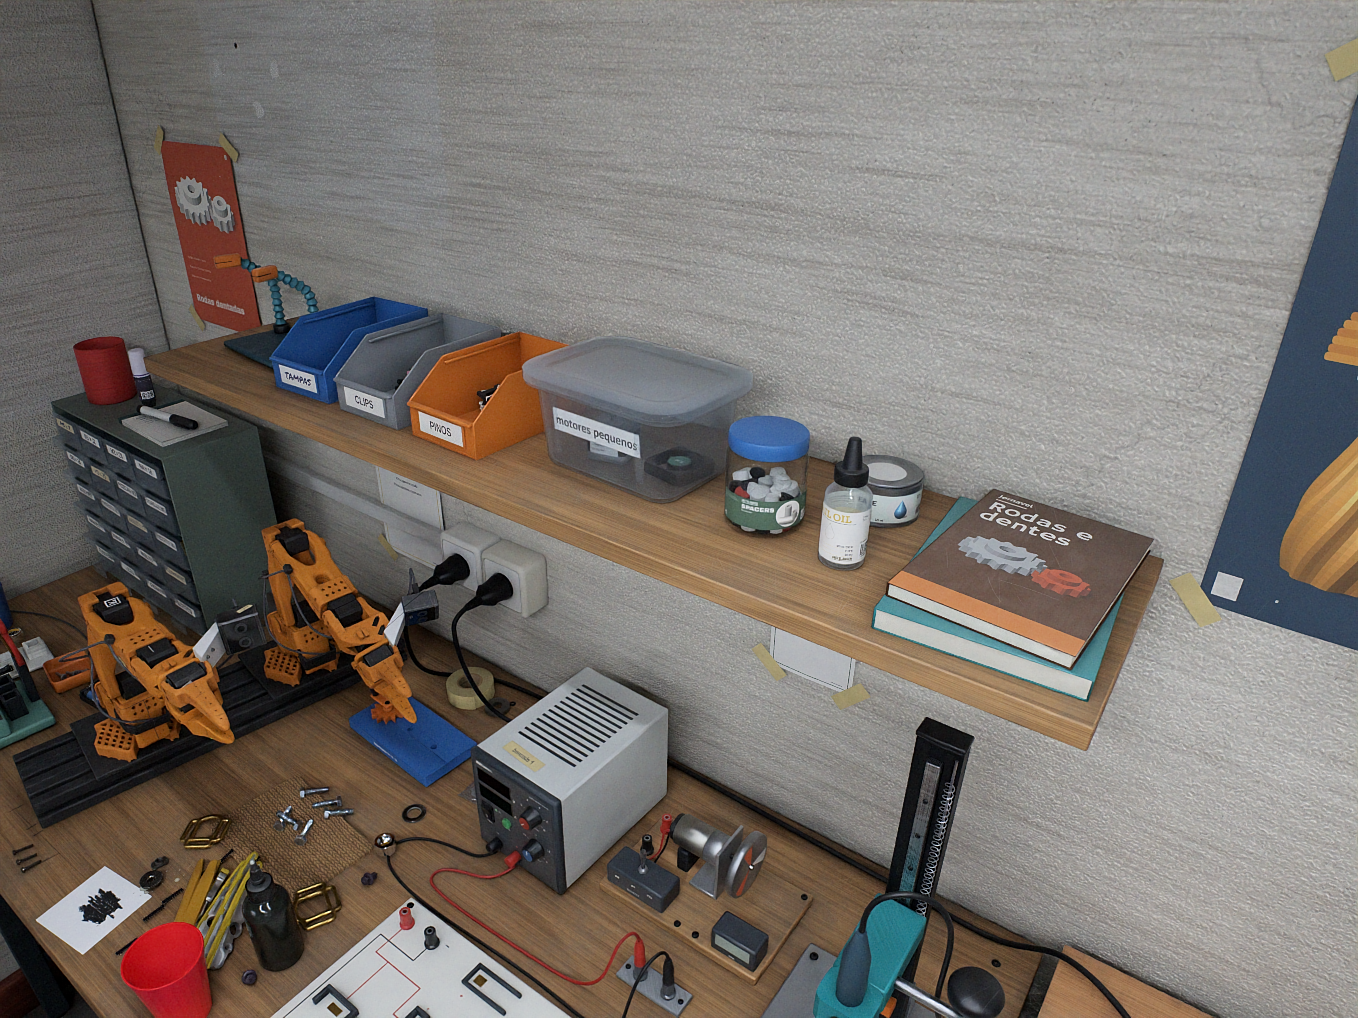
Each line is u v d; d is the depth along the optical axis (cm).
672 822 105.4
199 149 135.2
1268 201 60.7
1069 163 67.3
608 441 80.8
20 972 173.2
